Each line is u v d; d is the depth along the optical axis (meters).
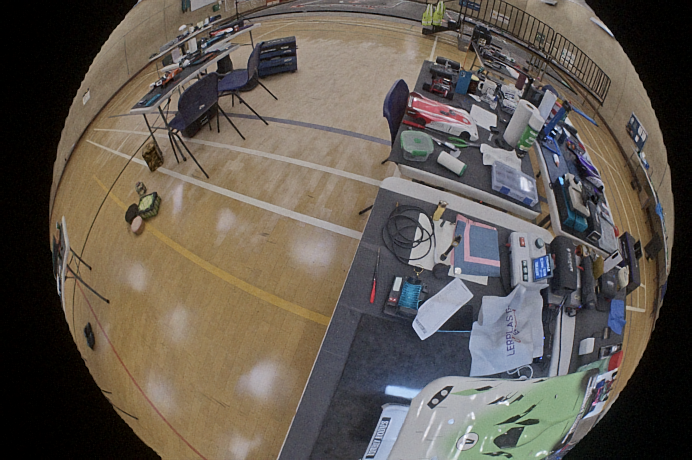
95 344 0.649
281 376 1.039
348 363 0.490
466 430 0.164
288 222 1.543
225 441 0.709
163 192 1.613
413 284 0.596
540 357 0.461
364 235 0.678
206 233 1.451
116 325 0.909
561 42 6.037
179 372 0.911
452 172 0.833
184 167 1.772
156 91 1.303
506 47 6.121
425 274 0.626
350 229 1.544
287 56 2.609
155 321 1.053
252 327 1.169
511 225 0.734
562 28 5.292
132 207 1.420
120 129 2.312
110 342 0.787
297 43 3.590
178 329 1.070
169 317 1.097
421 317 0.534
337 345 0.517
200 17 6.044
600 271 0.506
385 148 1.965
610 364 0.244
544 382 0.181
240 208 1.576
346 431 0.390
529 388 0.181
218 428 0.758
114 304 0.998
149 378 0.793
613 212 1.914
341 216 1.591
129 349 0.852
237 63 3.123
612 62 2.306
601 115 4.415
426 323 0.528
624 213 1.963
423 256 0.648
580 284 0.568
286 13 6.346
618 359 0.213
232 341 1.106
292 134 2.009
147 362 0.862
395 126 1.111
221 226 1.490
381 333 0.534
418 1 13.098
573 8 2.807
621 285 0.570
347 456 0.345
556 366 0.455
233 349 1.081
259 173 1.753
